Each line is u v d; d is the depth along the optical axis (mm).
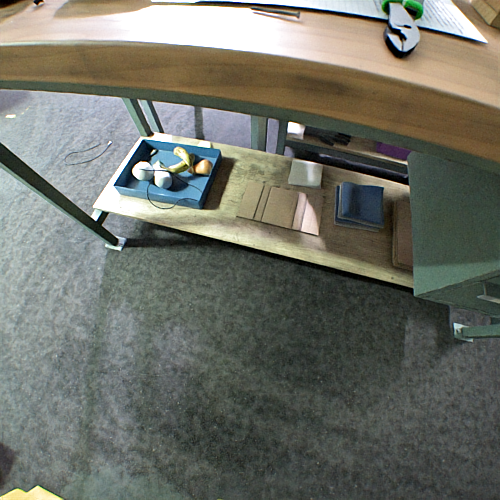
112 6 184
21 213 1089
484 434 724
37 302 902
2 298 904
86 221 813
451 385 797
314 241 819
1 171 1216
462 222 475
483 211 421
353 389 797
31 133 1354
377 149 1004
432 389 793
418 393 789
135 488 659
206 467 693
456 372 816
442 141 158
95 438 714
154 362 825
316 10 177
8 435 696
